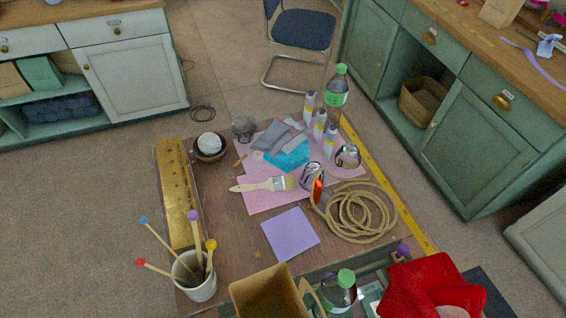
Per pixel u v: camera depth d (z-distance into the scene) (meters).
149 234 1.789
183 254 0.666
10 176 2.009
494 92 1.403
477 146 1.571
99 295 1.588
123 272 1.659
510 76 1.295
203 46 2.907
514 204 1.827
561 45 1.379
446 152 1.781
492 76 1.393
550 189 1.847
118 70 1.907
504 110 1.381
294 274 0.763
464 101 1.575
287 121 1.055
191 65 2.732
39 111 2.115
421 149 1.964
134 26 1.735
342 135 1.039
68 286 1.611
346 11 2.408
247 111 2.402
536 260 1.614
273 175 0.932
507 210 1.923
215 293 0.733
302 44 2.165
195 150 0.953
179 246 0.692
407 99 2.140
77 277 1.639
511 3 1.405
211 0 3.429
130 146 2.175
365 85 2.381
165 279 1.641
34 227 1.802
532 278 1.677
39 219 1.833
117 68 1.895
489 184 1.552
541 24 1.466
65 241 1.755
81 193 1.943
